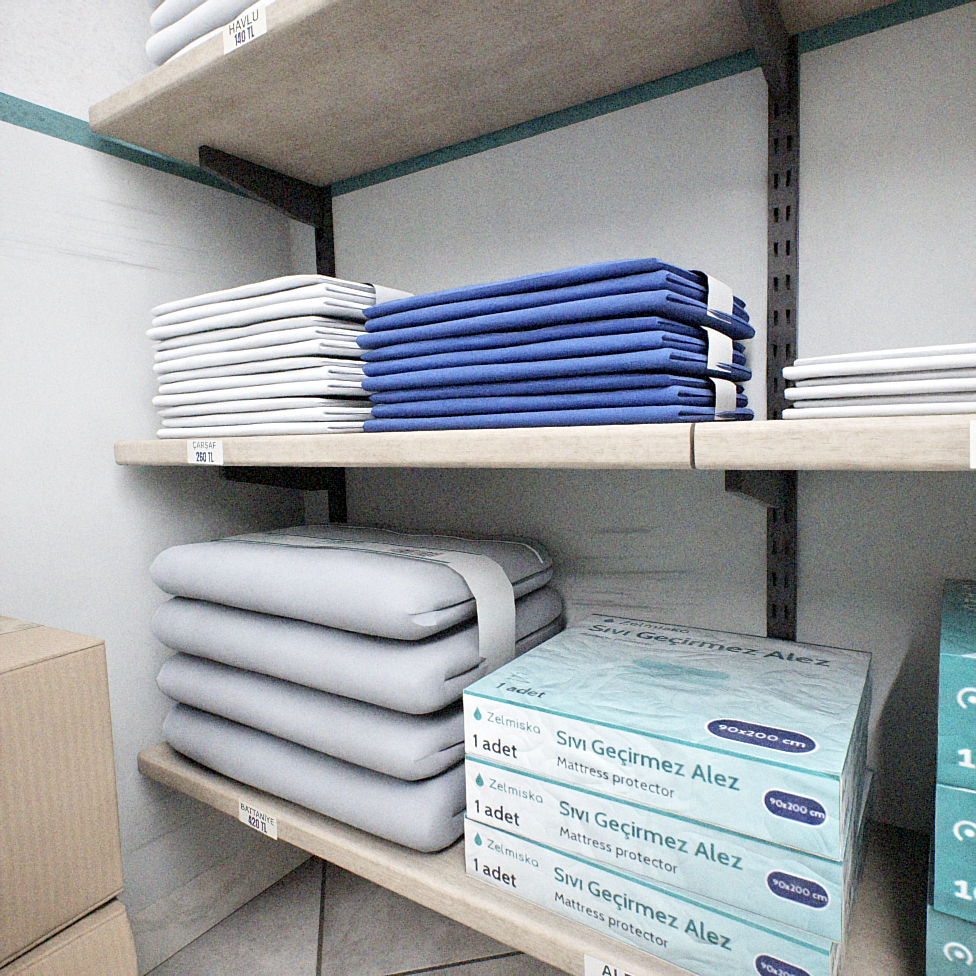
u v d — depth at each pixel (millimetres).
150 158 849
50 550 762
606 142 744
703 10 581
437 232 880
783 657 616
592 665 610
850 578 647
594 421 490
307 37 602
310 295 650
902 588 624
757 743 453
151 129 771
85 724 543
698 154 692
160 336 779
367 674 600
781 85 608
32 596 747
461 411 559
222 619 733
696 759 458
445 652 603
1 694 491
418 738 595
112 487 818
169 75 678
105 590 813
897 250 604
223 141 808
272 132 788
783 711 502
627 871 494
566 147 771
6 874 495
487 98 723
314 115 749
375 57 637
